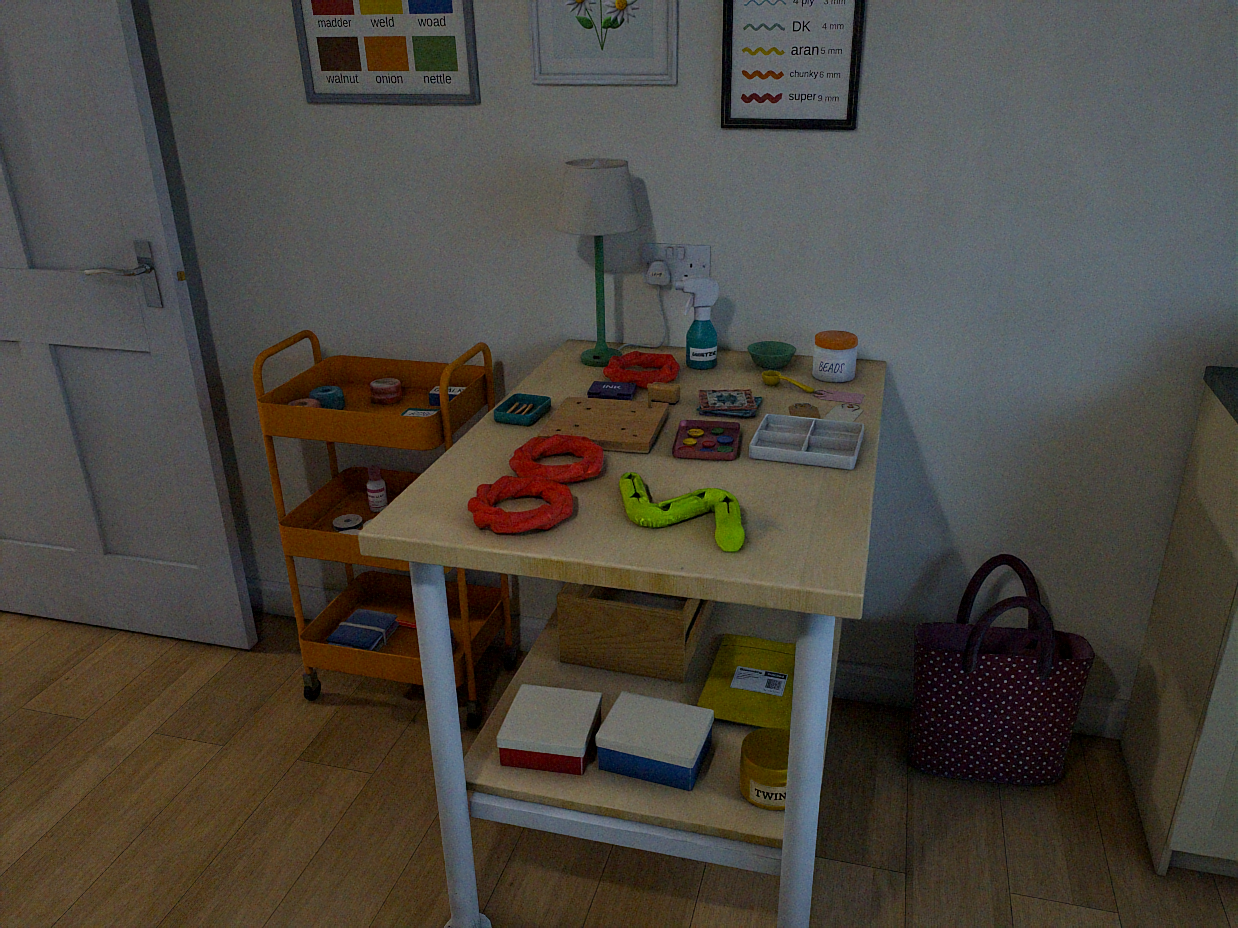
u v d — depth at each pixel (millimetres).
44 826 2054
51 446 2500
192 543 2528
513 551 1341
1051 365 1985
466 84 2050
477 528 1402
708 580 1277
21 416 2504
